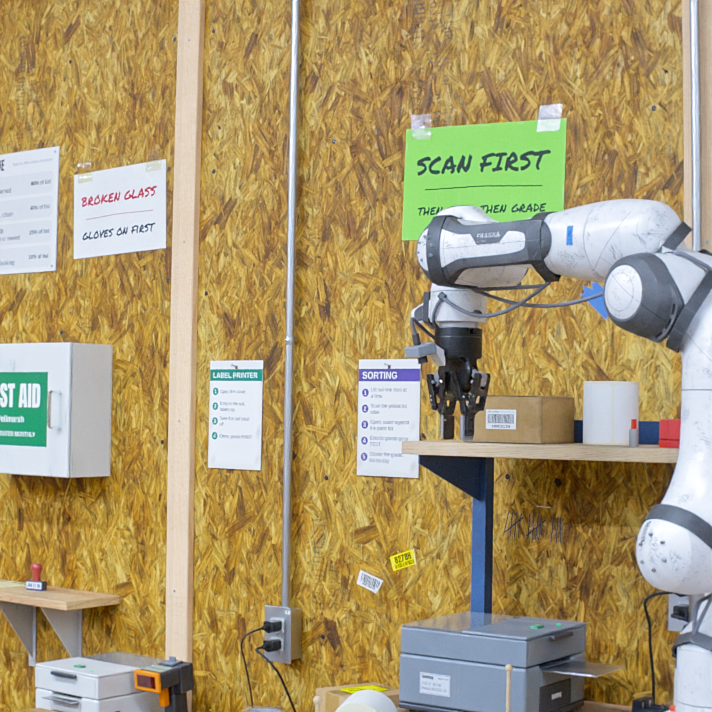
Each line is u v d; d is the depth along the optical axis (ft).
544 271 6.672
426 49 9.546
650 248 6.250
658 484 8.459
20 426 11.050
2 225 11.928
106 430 11.058
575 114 8.881
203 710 10.441
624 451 7.492
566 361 8.851
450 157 9.394
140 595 10.850
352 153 9.865
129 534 10.940
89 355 10.925
